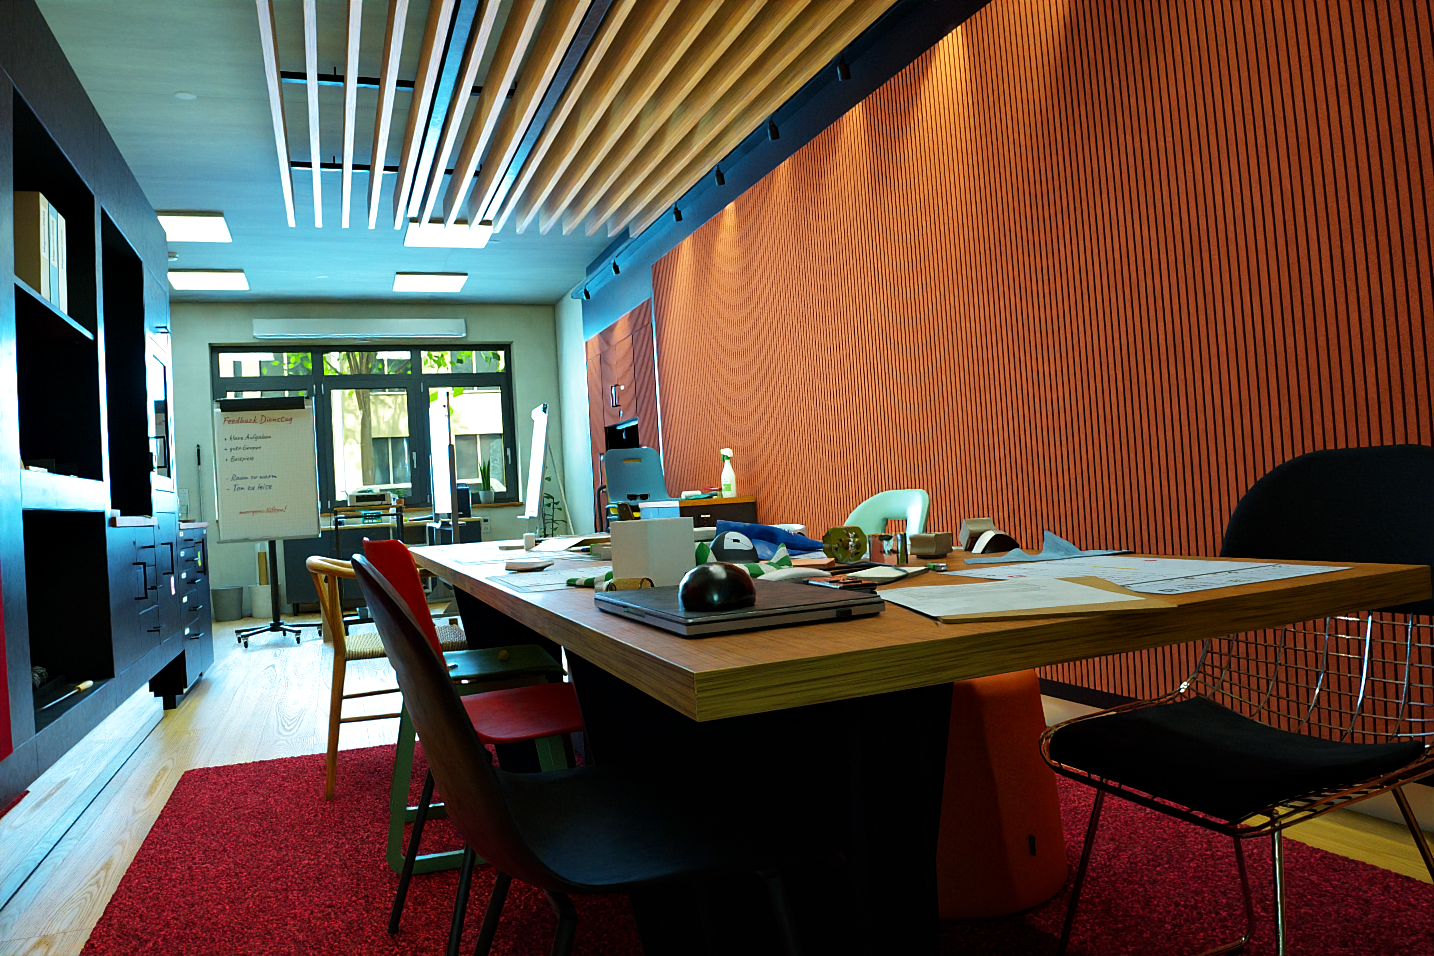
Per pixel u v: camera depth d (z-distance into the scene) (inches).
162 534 160.45
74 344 119.59
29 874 93.15
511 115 185.97
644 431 277.42
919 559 64.42
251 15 151.61
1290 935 65.63
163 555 160.26
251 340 354.94
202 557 210.82
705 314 228.86
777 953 60.93
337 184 234.95
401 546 62.96
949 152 137.40
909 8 142.72
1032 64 120.11
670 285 250.72
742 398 211.05
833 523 175.54
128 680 127.62
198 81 173.10
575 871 43.25
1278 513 61.44
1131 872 79.17
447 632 129.90
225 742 149.58
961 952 67.81
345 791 117.21
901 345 151.85
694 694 28.49
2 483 82.36
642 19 148.14
